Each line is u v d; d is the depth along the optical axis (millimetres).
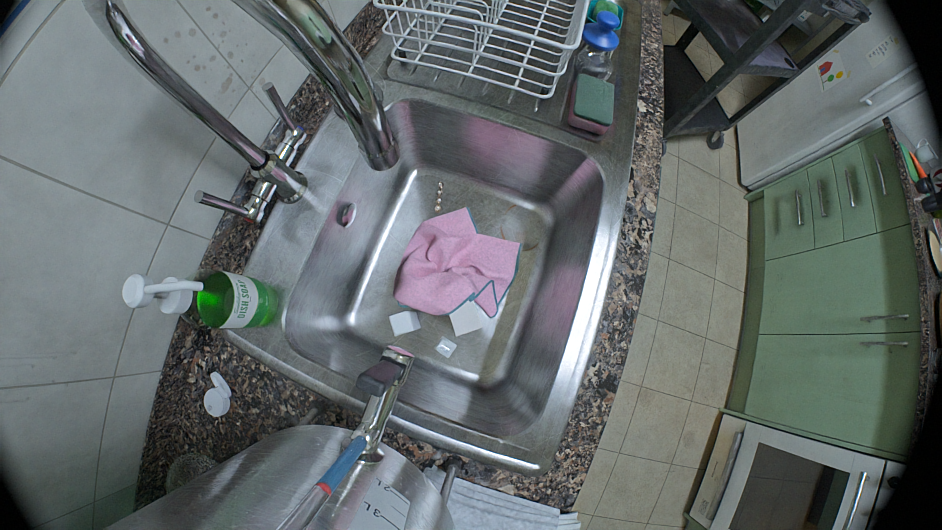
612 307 345
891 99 437
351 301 533
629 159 390
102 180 170
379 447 190
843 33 509
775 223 1056
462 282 453
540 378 361
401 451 309
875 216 546
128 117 174
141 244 227
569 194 488
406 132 493
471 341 520
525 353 457
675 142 1401
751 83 1554
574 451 305
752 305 1133
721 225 1282
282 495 111
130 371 235
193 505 86
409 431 311
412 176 595
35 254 124
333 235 410
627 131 404
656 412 1080
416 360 508
